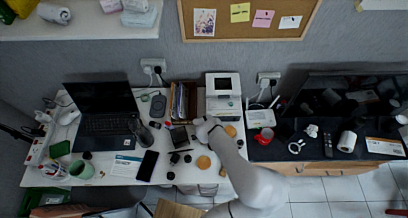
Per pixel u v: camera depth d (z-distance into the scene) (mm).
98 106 1094
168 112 1152
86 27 687
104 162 1018
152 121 1092
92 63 1091
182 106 1105
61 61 1075
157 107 1156
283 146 1255
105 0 678
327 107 1177
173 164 1010
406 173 1700
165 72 1164
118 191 1235
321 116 1278
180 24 866
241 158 497
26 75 1170
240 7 806
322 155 1226
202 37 935
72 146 1061
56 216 849
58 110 1142
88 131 1083
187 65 1115
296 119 1286
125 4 662
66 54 1031
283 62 1105
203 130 711
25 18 711
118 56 1049
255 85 1286
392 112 1242
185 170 995
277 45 998
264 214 478
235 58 1073
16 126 1494
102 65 1106
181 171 993
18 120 1510
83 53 1027
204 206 1596
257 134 1295
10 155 1444
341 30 925
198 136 716
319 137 1281
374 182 1669
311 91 1030
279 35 931
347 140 1188
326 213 1564
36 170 1003
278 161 1215
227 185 1205
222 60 1085
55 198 1604
